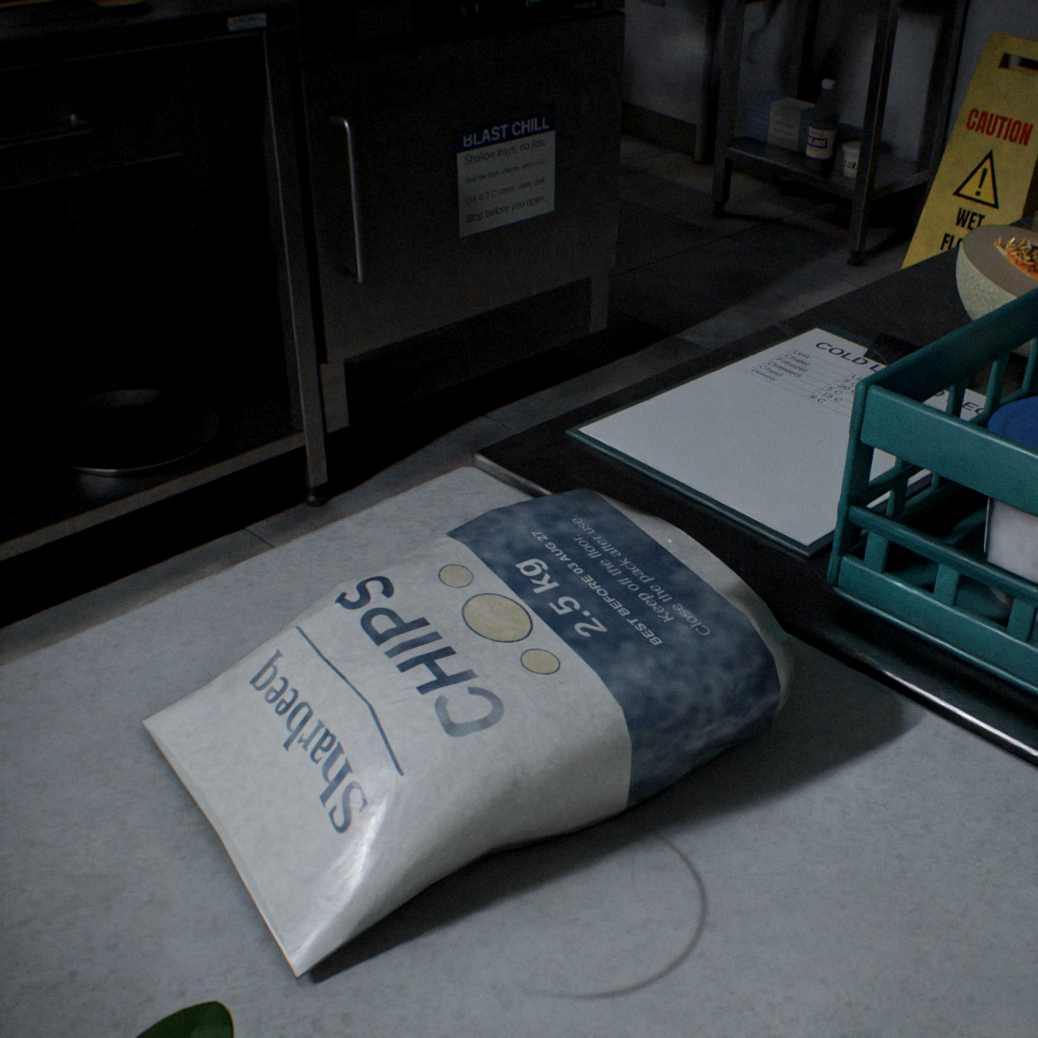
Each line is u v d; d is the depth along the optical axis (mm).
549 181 2635
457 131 2412
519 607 675
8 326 2635
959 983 601
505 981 583
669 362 3108
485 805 601
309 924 582
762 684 670
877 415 761
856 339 1170
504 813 610
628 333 3220
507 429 2792
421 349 2603
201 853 628
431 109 2351
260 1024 556
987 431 723
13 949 577
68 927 588
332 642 652
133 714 702
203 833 639
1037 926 632
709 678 652
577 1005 575
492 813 606
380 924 603
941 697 782
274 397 2574
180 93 2367
